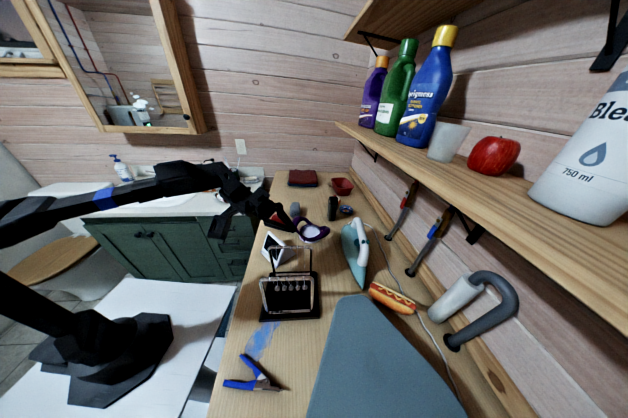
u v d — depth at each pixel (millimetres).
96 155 1058
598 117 151
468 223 435
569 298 250
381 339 356
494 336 364
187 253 1090
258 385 314
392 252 701
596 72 214
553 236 139
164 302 492
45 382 308
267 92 1045
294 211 806
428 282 559
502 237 162
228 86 989
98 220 849
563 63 248
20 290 216
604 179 148
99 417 286
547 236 138
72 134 961
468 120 430
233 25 833
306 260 622
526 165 309
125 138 1038
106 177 1153
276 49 926
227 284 1395
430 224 573
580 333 234
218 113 1063
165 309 476
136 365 350
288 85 1042
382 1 425
